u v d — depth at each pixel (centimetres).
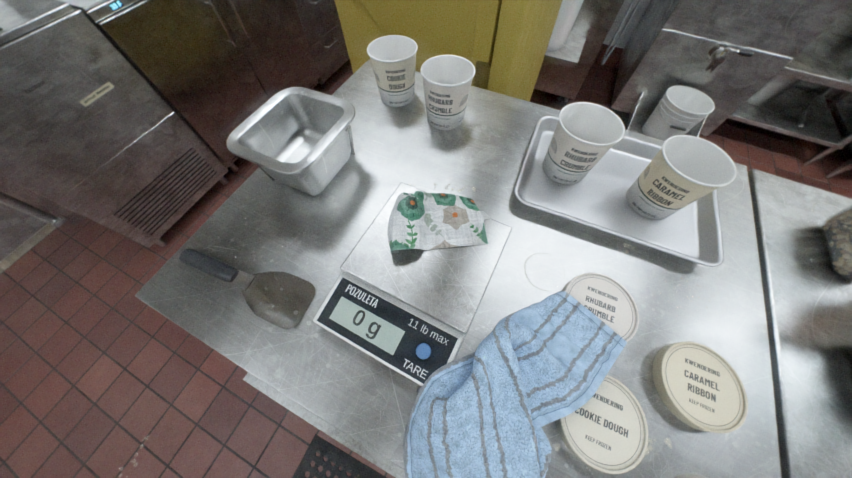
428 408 28.4
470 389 27.9
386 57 57.0
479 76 77.7
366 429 31.6
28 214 142.6
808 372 33.5
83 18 89.8
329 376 34.3
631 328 35.3
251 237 44.1
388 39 54.4
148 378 116.0
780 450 30.4
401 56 57.1
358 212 46.1
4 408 110.4
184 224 154.0
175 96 121.6
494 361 30.7
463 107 52.0
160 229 138.8
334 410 32.5
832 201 46.2
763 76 132.7
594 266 41.0
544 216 45.3
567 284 38.5
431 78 52.8
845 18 149.6
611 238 43.2
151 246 147.4
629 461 28.6
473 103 59.4
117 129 109.1
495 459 26.5
